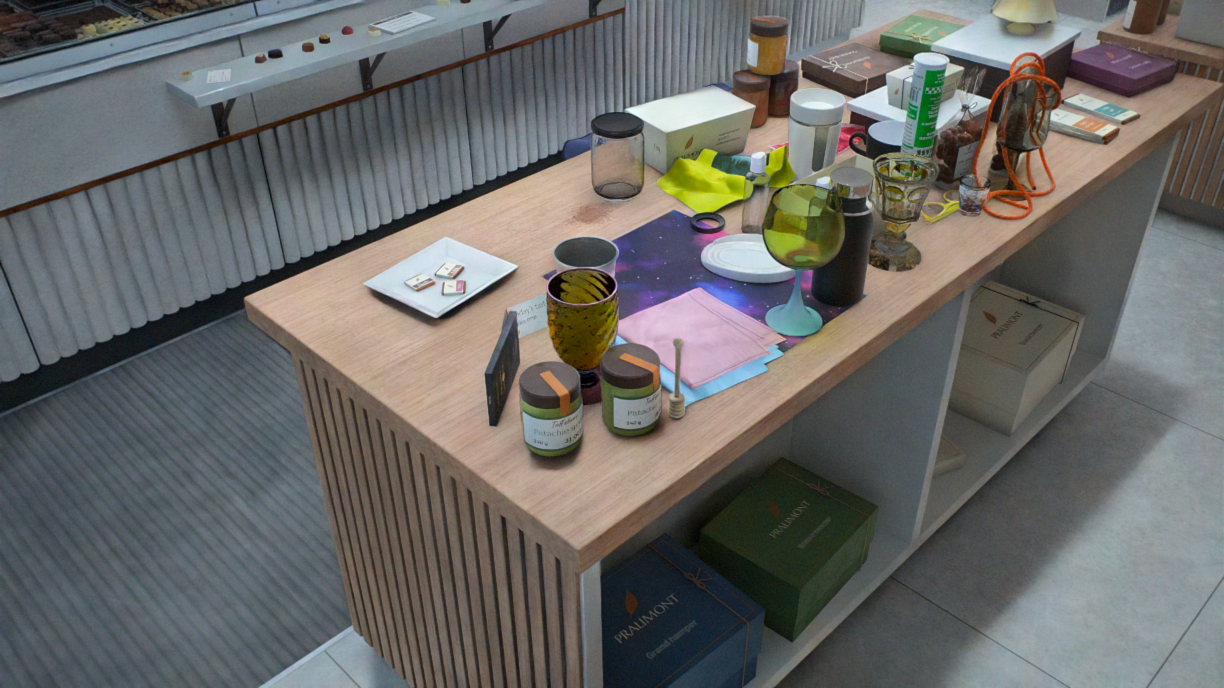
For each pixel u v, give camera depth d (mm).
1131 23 3198
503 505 1186
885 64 2134
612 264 1377
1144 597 2074
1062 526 2234
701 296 1488
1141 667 1939
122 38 2382
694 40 3791
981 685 1910
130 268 2624
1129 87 2073
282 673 1942
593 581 1230
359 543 1696
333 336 1429
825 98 1746
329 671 1946
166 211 2618
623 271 1560
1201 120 3142
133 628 2031
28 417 2561
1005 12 2011
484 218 1698
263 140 2736
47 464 2420
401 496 1480
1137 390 2614
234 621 2043
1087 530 2224
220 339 2826
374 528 1612
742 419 1277
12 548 2205
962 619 2033
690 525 1984
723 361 1353
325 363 1390
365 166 2989
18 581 2131
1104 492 2318
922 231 1652
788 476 1979
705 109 1834
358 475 1565
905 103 1881
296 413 2565
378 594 1730
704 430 1261
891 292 1508
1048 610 2050
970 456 2231
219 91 2424
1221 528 2226
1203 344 2772
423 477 1397
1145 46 3161
